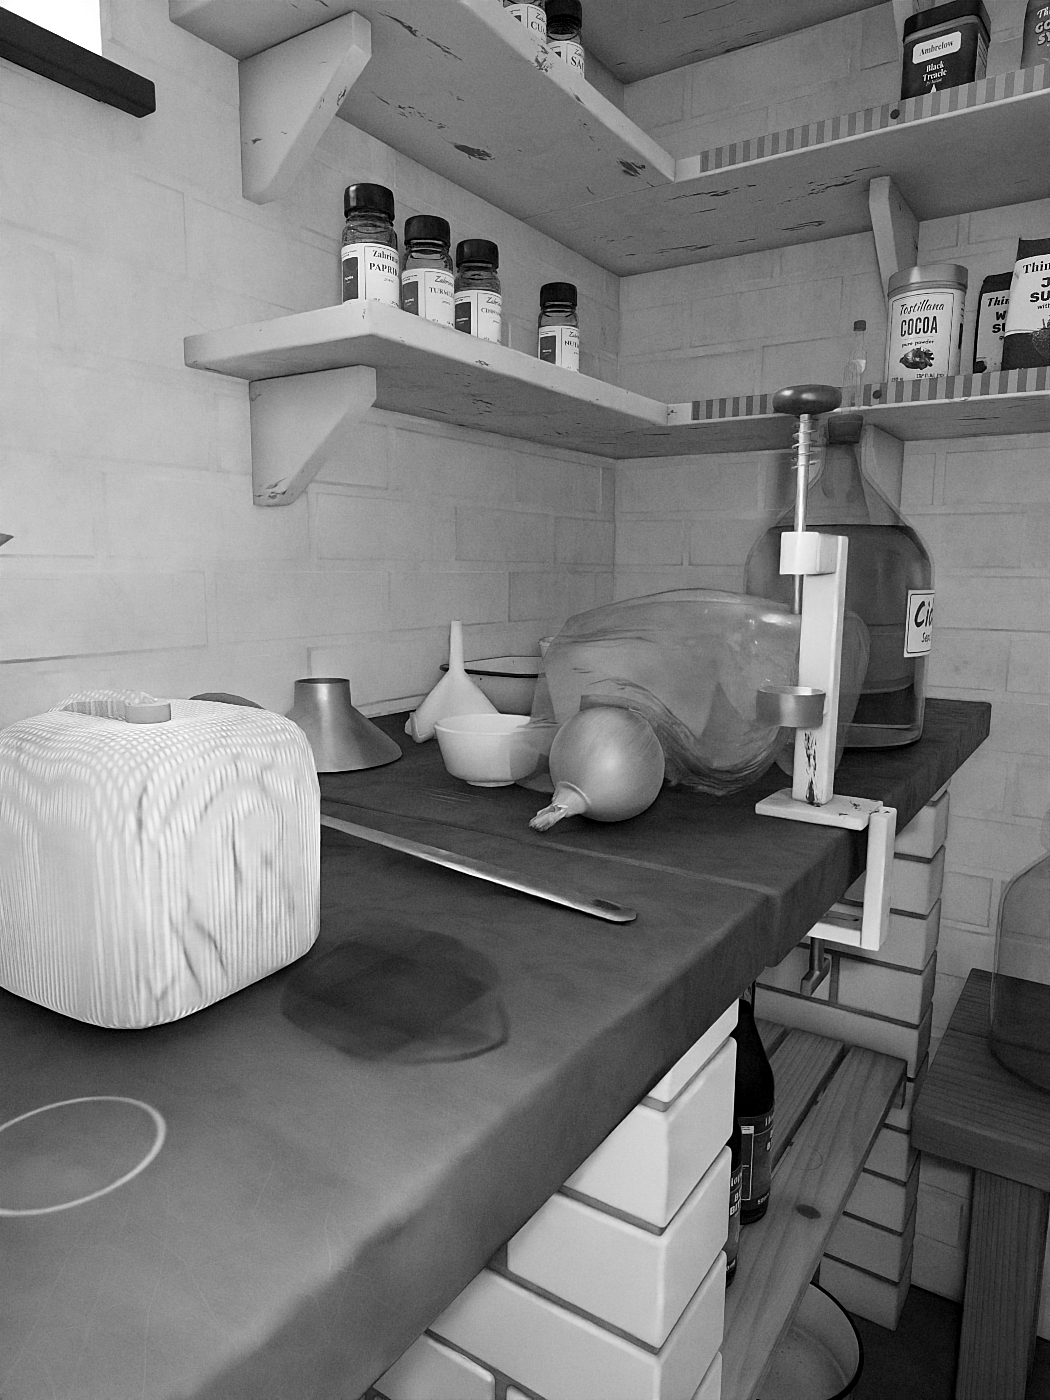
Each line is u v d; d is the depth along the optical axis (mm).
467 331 836
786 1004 1267
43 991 332
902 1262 1232
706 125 1294
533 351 1218
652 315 1372
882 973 1188
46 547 700
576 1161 321
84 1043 322
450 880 492
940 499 1185
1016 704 1163
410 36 762
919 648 838
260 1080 300
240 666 864
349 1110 284
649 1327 508
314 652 938
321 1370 219
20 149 658
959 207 1110
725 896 472
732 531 1342
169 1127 274
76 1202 242
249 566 863
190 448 796
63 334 698
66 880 317
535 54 802
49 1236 229
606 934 421
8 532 675
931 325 974
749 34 1221
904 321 988
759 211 1128
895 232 1062
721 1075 549
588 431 1135
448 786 702
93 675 743
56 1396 185
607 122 912
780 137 976
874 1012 1201
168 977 322
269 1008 348
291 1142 268
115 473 742
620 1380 523
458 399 926
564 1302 545
